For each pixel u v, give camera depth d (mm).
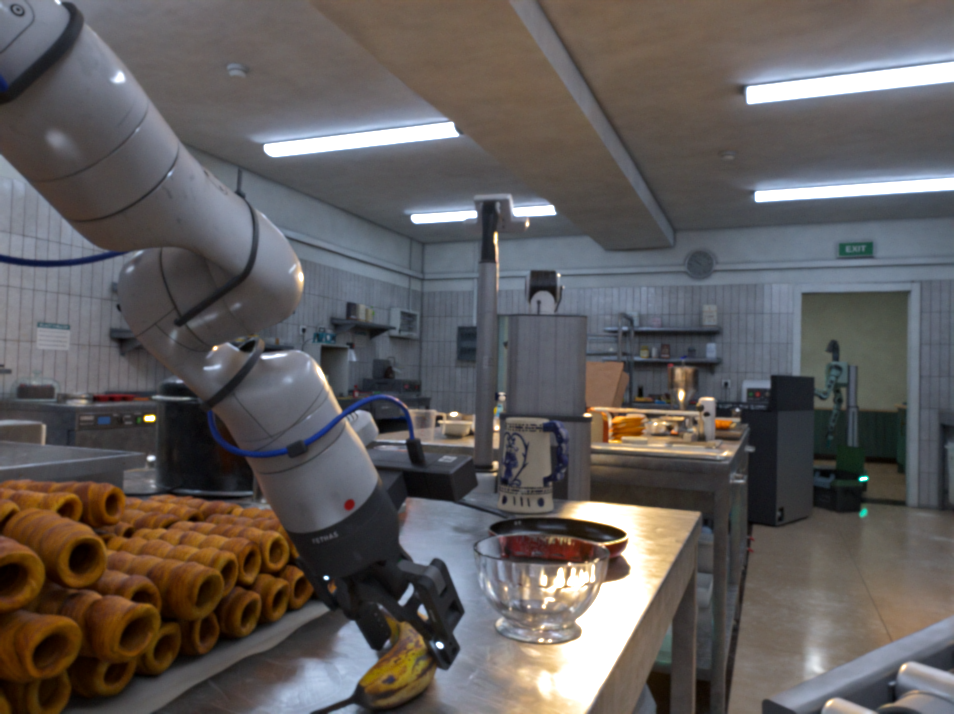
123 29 3549
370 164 5689
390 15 2979
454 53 3310
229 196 408
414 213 7337
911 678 857
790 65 3744
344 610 583
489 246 1937
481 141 4520
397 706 524
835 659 2932
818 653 2994
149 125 345
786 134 4763
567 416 1764
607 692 579
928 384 6854
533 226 7799
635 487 2502
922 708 777
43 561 491
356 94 4286
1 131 310
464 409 8642
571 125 4196
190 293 411
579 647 651
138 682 550
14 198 4121
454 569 906
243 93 4318
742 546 4054
